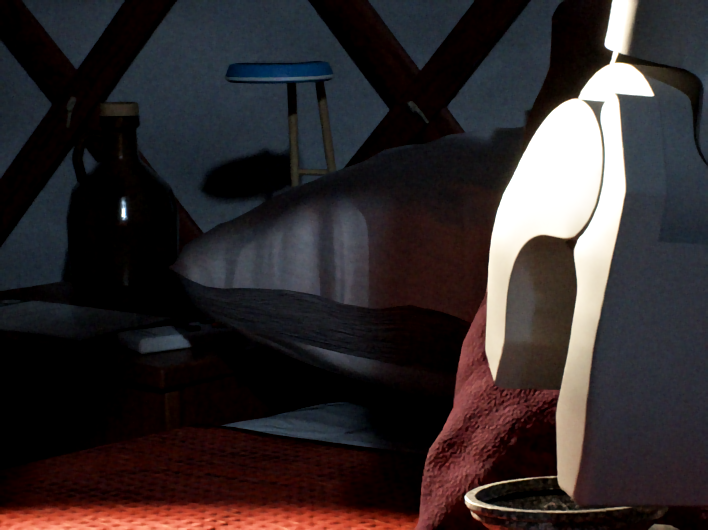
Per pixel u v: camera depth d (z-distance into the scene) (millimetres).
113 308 1597
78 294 1680
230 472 1046
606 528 547
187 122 1947
